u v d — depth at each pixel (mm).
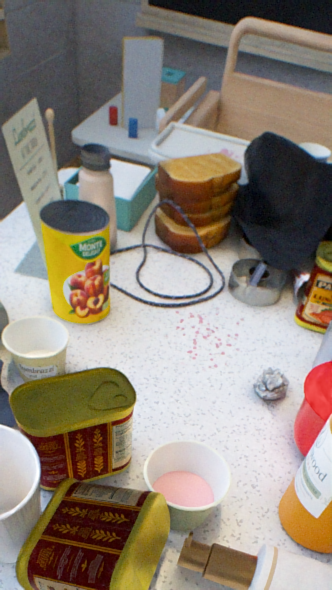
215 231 623
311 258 665
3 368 467
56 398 341
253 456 439
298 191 650
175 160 588
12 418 420
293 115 969
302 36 870
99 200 556
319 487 331
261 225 687
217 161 591
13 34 1498
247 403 479
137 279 577
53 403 338
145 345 513
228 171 572
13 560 342
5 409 432
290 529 383
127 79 1395
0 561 343
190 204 582
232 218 706
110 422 343
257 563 325
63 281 478
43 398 339
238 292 576
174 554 370
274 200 654
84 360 488
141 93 1443
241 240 629
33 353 472
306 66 1641
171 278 594
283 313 579
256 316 568
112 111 1473
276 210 659
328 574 312
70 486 328
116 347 506
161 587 353
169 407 463
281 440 455
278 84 938
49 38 1683
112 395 349
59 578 285
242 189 723
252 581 321
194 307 564
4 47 1389
